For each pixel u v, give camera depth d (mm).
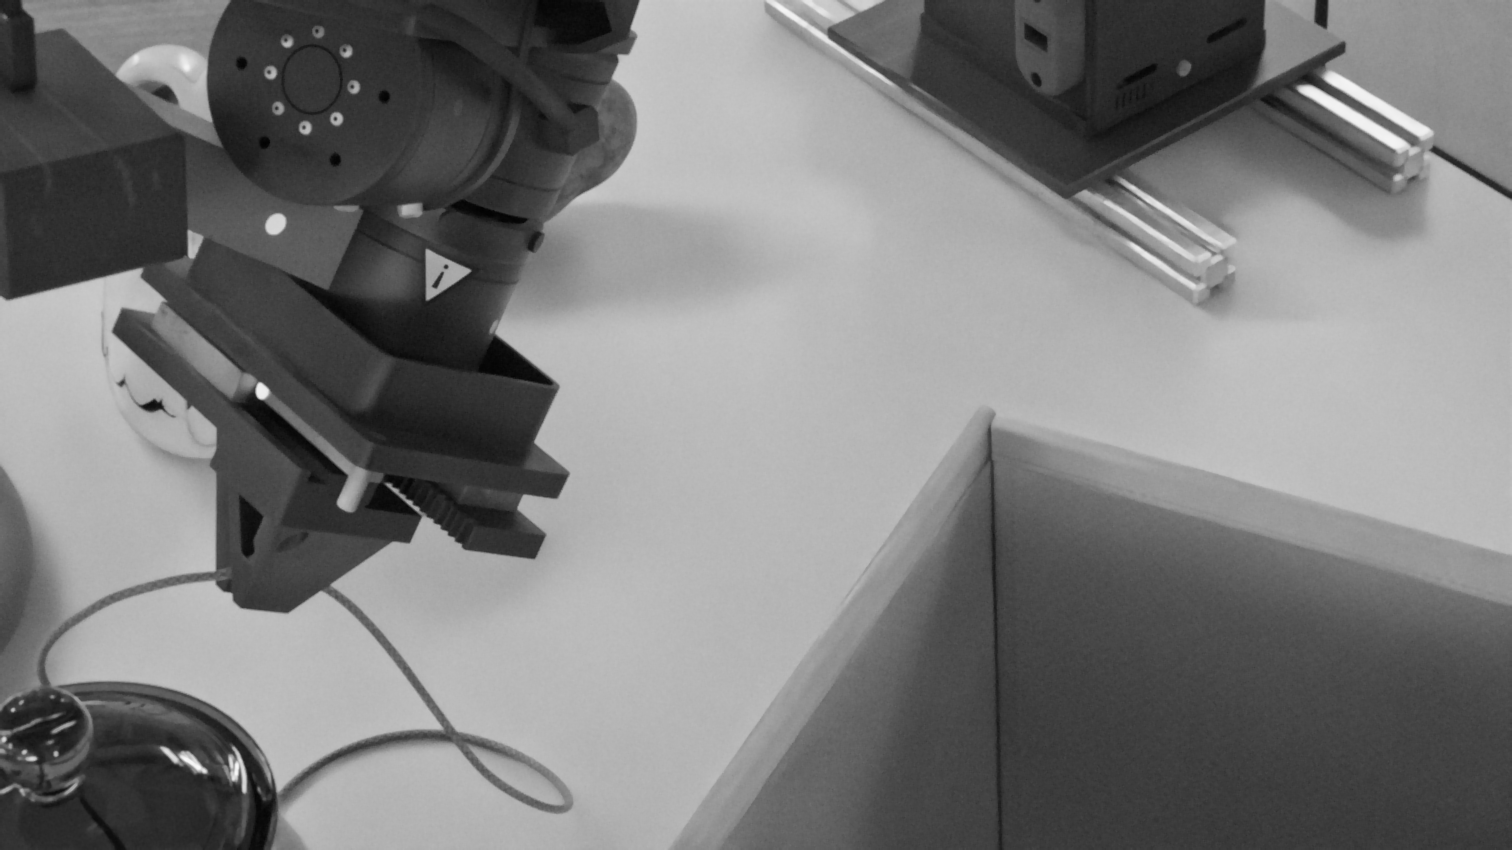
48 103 782
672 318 1214
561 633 1093
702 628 1091
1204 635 737
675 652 1083
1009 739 788
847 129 1296
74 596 1119
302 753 1058
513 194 841
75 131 771
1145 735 765
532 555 870
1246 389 1166
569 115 821
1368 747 735
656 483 1146
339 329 833
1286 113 1275
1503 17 2332
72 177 761
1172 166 1266
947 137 1289
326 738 1062
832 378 1183
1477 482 1123
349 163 778
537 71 829
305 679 1083
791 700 669
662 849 1018
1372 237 1227
